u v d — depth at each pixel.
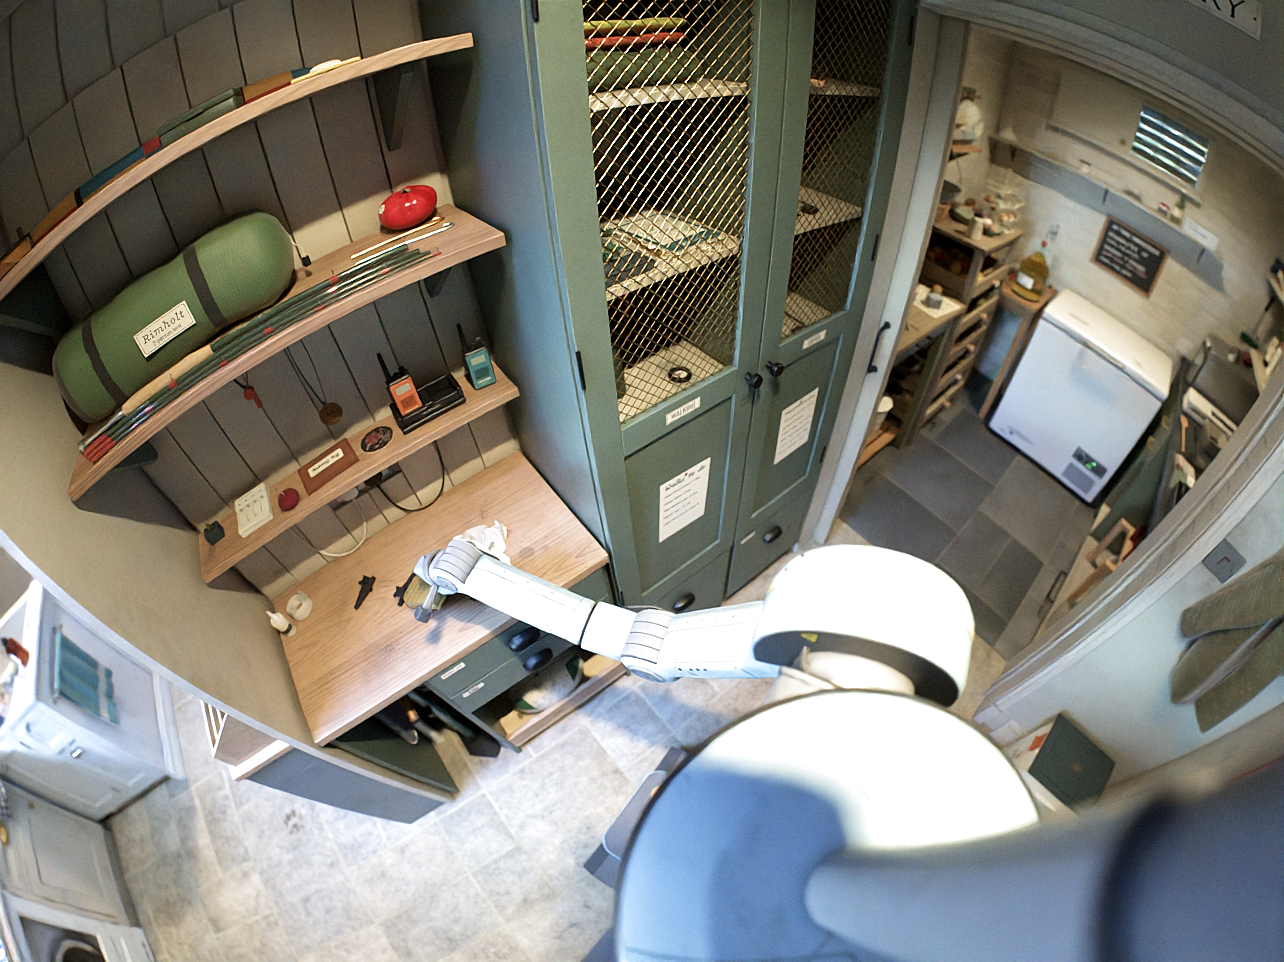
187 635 0.594
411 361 0.976
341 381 0.887
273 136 0.518
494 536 1.147
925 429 2.626
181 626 0.588
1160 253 1.611
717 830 0.254
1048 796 1.087
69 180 0.272
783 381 1.195
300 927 1.046
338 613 1.022
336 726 0.849
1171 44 0.311
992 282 1.932
